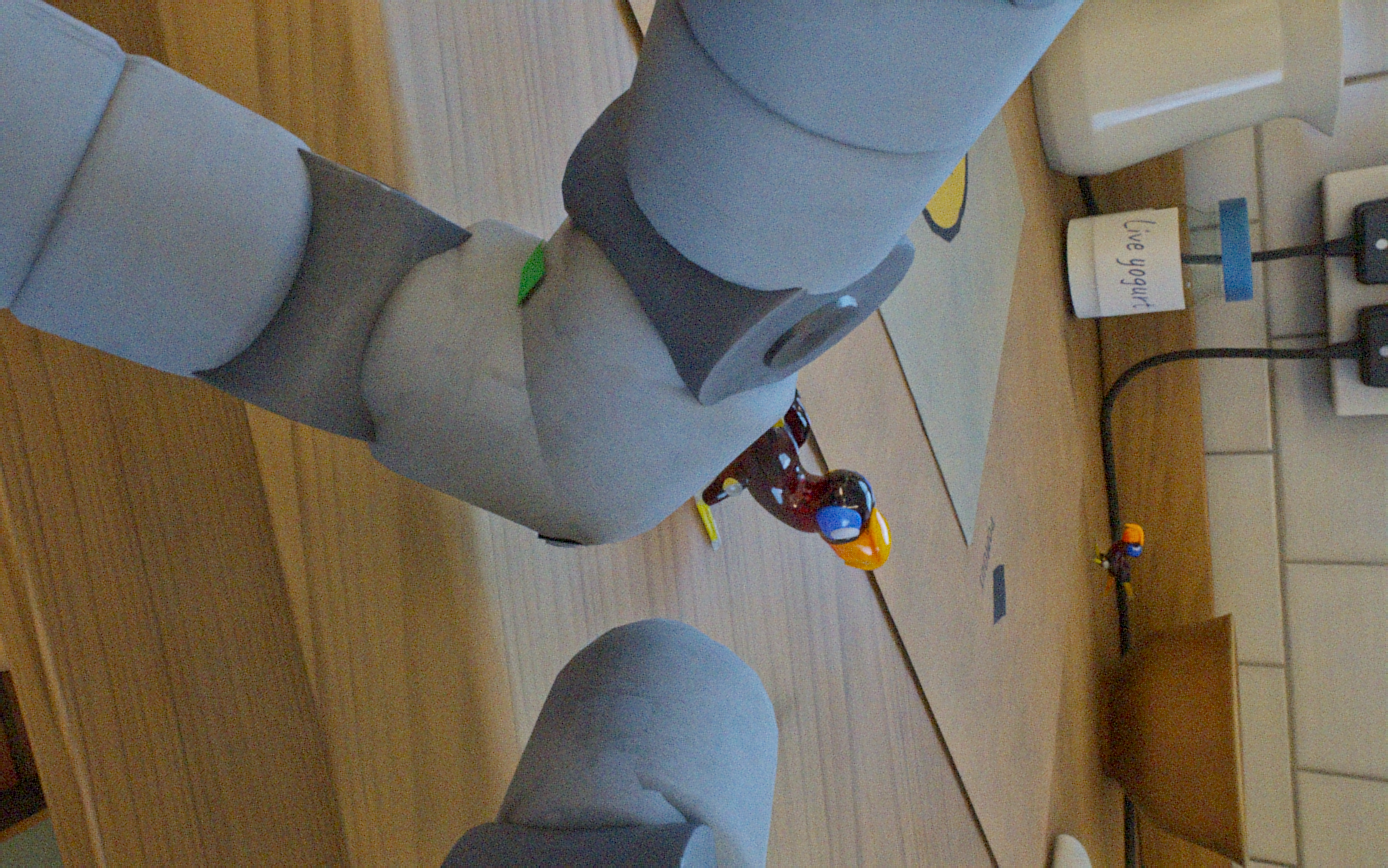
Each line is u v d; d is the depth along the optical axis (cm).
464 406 6.1
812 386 20.1
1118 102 45.2
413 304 6.0
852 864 21.2
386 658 12.5
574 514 6.5
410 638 12.2
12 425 22.8
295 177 5.7
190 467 26.6
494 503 6.7
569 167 5.6
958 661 29.0
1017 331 39.6
